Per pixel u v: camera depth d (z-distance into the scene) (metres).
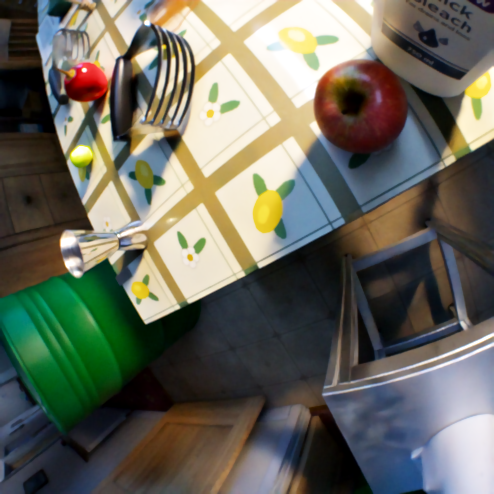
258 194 0.203
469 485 0.112
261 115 0.185
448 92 0.111
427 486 0.171
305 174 0.184
